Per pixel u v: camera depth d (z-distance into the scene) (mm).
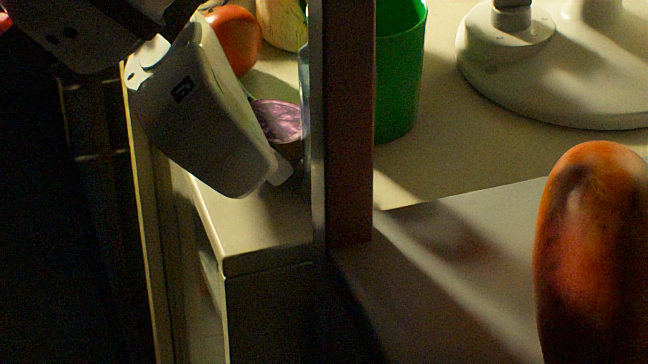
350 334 777
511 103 919
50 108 2537
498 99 927
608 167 640
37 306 2046
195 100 727
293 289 823
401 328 676
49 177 2341
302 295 828
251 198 841
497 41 936
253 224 818
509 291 700
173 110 732
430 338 670
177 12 774
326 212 717
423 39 863
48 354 1954
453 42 1009
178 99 733
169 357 1382
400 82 862
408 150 885
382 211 761
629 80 913
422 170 865
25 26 734
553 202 643
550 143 890
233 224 818
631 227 611
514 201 768
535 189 778
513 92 919
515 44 932
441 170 864
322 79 666
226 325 828
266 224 818
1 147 2425
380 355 666
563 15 958
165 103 739
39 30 731
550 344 603
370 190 716
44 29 729
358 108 681
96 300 2056
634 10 969
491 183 851
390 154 881
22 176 2345
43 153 2406
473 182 853
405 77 863
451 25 1032
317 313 786
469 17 966
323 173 702
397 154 881
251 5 1065
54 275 2110
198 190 850
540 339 617
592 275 601
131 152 1242
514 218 754
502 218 754
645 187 632
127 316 1814
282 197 841
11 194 2299
